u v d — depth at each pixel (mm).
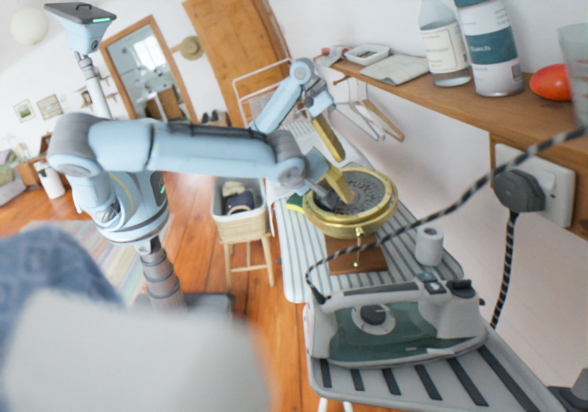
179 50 3012
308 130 762
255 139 293
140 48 5763
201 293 975
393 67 255
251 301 796
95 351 61
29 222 3473
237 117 2526
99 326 72
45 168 4086
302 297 256
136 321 66
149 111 5482
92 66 912
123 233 800
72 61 4211
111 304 208
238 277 1006
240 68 2414
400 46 260
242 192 1022
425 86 154
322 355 128
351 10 452
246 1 2205
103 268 1807
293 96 512
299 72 473
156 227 786
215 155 305
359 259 206
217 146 306
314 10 765
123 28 3489
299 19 1017
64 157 387
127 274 1601
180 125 341
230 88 2532
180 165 329
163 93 5174
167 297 801
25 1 2541
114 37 3599
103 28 861
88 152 378
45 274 178
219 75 2593
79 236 2519
